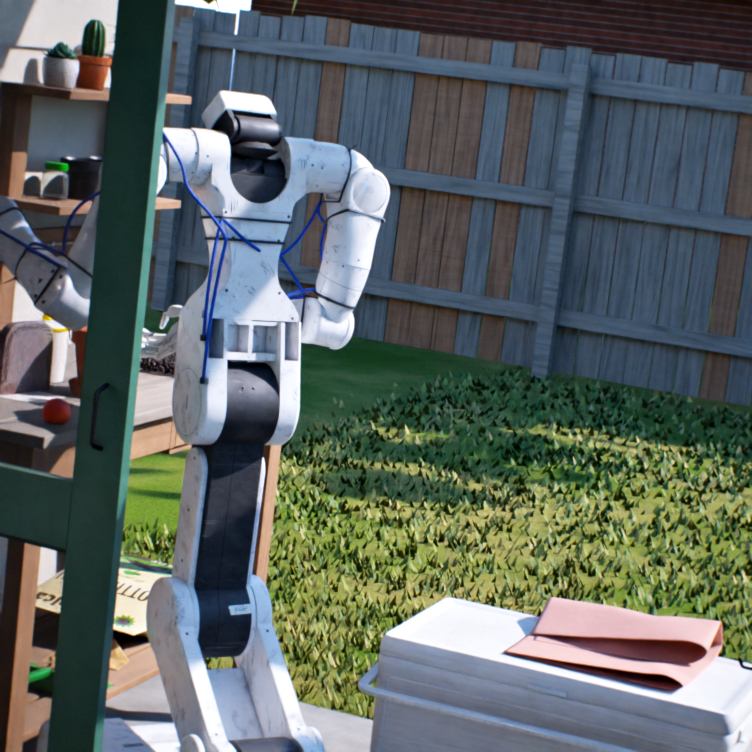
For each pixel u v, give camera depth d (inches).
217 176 146.23
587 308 452.31
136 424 169.84
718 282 440.37
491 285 460.31
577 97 442.56
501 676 177.57
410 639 181.31
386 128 465.60
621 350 450.41
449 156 460.68
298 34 471.41
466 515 310.62
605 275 449.93
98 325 136.77
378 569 271.38
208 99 481.71
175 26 483.03
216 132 147.10
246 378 148.28
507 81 451.84
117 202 135.17
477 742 179.27
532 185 454.00
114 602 139.42
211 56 480.19
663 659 183.16
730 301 439.83
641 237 445.93
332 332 153.16
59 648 140.76
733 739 171.71
